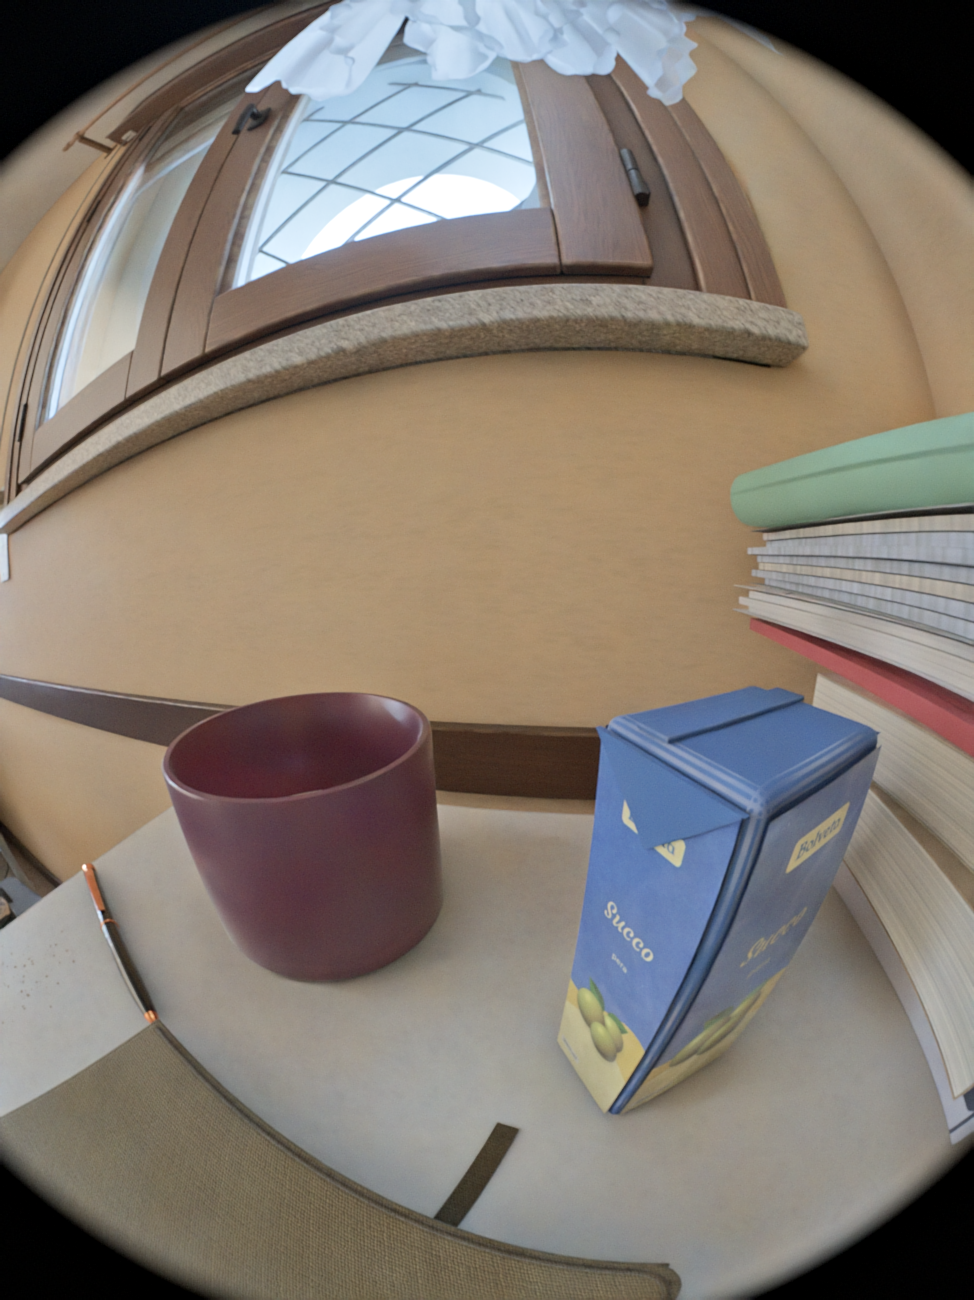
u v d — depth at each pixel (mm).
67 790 585
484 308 229
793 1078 64
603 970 78
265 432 330
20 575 483
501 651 336
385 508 327
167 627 406
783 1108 54
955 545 67
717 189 171
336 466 326
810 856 54
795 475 154
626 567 302
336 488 331
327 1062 93
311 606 360
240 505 352
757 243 185
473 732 340
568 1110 77
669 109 131
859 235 146
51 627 476
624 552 300
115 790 518
